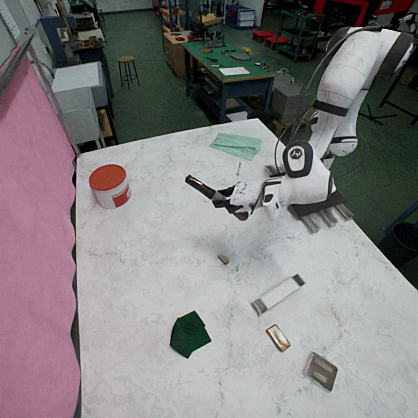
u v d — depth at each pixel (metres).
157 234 1.078
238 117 3.103
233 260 0.991
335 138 0.865
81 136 2.141
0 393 0.434
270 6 10.039
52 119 1.154
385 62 0.610
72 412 0.641
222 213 1.154
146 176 1.329
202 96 3.528
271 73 2.530
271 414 0.649
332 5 6.712
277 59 5.297
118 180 1.107
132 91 4.134
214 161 1.408
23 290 0.583
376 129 3.307
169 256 1.005
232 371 0.724
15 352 0.484
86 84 2.401
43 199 0.841
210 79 2.781
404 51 0.587
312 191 0.609
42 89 1.129
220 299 0.884
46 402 0.545
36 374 0.527
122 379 0.708
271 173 1.278
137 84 4.341
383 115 3.587
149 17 8.876
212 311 0.854
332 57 0.667
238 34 6.867
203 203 1.196
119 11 9.531
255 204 0.672
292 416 0.646
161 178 1.317
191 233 1.081
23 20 2.218
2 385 0.440
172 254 1.011
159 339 0.790
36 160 0.860
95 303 0.870
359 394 0.677
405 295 0.871
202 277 0.943
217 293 0.899
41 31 2.785
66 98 2.277
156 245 1.040
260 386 0.695
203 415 0.650
